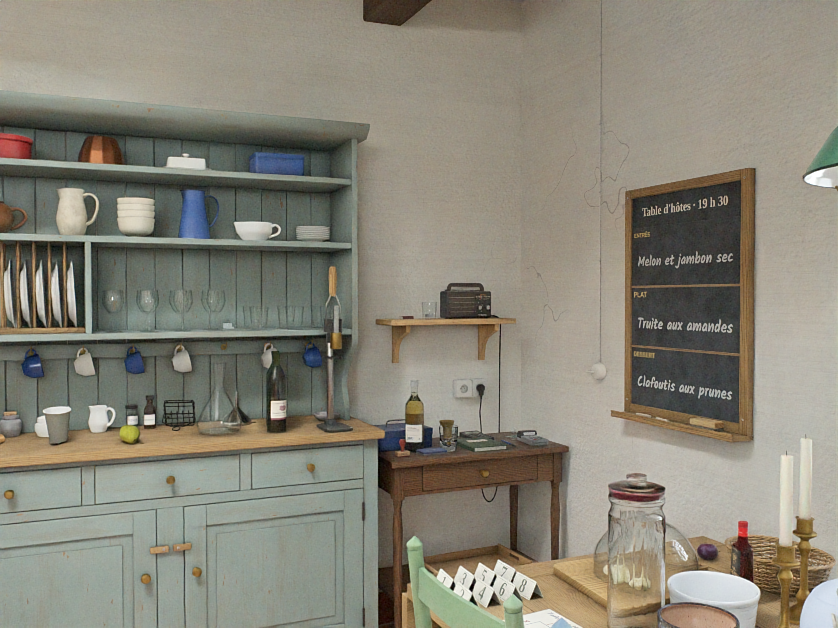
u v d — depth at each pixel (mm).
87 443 2762
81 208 2847
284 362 3372
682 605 1532
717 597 1692
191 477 2777
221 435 2924
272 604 2909
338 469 2996
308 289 3408
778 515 2483
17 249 2758
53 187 2995
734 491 2646
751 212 2539
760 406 2543
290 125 3041
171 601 2761
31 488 2571
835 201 2289
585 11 3379
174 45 3201
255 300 3316
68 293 2817
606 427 3276
